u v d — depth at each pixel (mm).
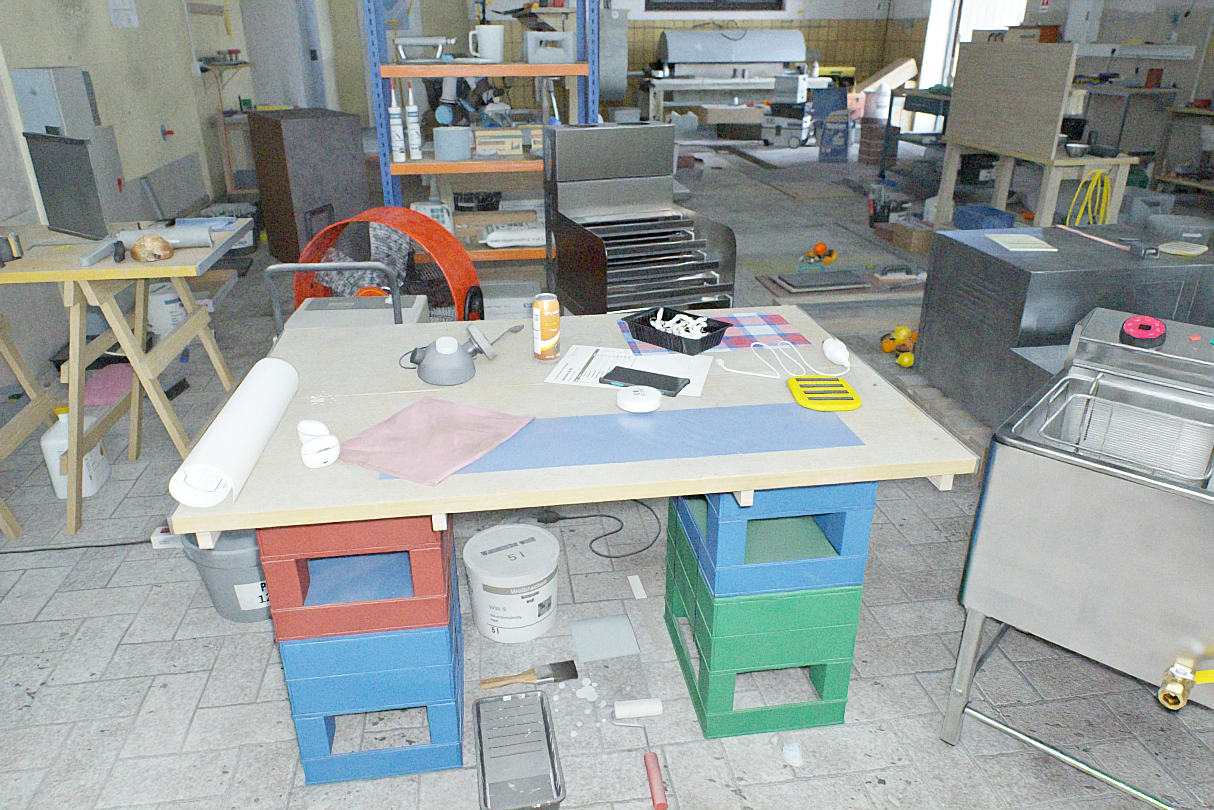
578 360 1694
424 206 3576
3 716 1806
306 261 3090
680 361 1686
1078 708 1815
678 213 3116
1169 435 1605
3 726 1780
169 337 2452
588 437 1372
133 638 2036
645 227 2953
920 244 5473
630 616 2105
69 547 2386
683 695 1855
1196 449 1582
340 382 1593
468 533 2418
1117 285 2478
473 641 2021
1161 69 7337
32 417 2654
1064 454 1380
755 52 11555
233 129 6325
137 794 1620
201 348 3896
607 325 1894
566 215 3041
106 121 4411
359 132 4763
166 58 5342
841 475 1280
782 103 10161
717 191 7605
